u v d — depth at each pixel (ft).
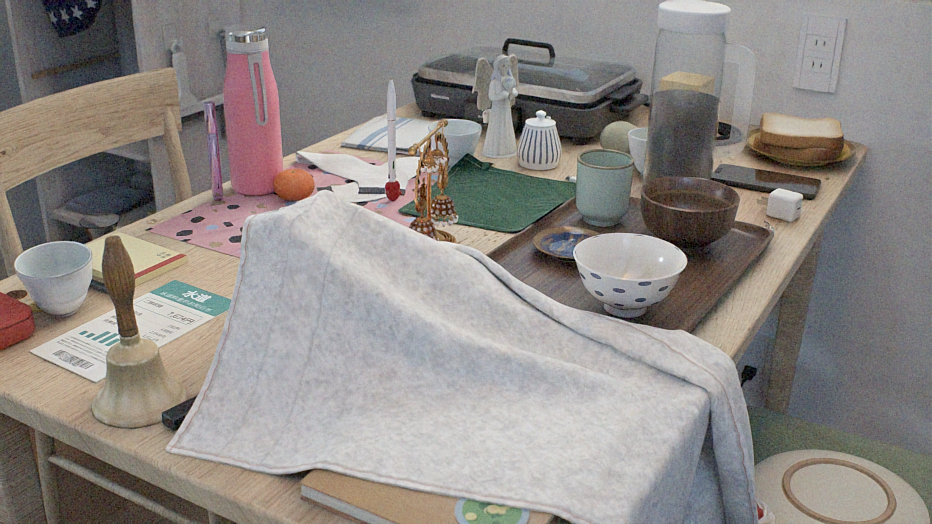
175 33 6.515
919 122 5.013
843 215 5.395
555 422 2.676
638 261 3.460
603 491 2.445
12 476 3.448
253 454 2.615
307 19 6.786
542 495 2.391
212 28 6.798
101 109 5.253
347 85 6.820
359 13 6.546
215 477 2.533
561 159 4.834
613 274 3.456
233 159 4.266
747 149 5.019
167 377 2.820
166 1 6.396
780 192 4.159
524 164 4.695
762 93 5.378
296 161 4.763
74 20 6.449
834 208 4.442
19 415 2.864
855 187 5.305
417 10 6.309
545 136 4.622
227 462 2.581
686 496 2.965
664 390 2.926
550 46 5.265
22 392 2.880
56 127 5.029
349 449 2.550
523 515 2.334
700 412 2.859
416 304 2.961
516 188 4.452
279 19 6.911
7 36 7.752
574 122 4.945
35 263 3.314
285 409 2.754
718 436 2.990
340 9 6.613
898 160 5.137
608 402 2.764
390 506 2.358
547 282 3.556
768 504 3.671
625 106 5.039
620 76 5.220
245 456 2.606
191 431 2.690
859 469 3.838
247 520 2.460
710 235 3.673
